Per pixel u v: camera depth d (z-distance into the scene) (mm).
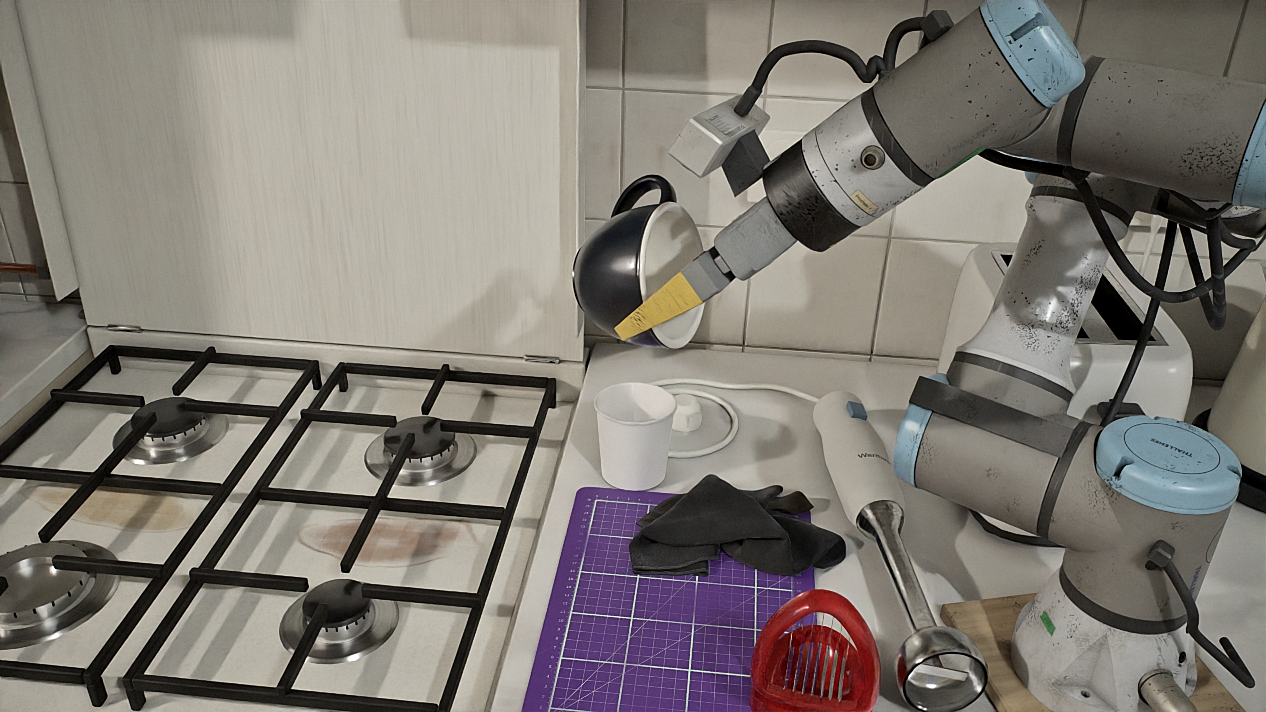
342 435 1176
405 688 867
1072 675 768
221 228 1192
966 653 761
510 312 1202
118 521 1039
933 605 893
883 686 815
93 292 1247
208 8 1082
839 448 1009
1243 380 1021
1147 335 807
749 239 585
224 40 1095
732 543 939
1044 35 515
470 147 1120
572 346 1214
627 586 900
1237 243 690
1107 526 715
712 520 937
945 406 775
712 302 1243
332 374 1218
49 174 1175
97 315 1261
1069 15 1046
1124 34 1049
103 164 1172
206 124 1139
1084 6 1042
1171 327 927
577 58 1024
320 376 1254
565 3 1044
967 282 1035
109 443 1153
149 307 1248
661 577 911
